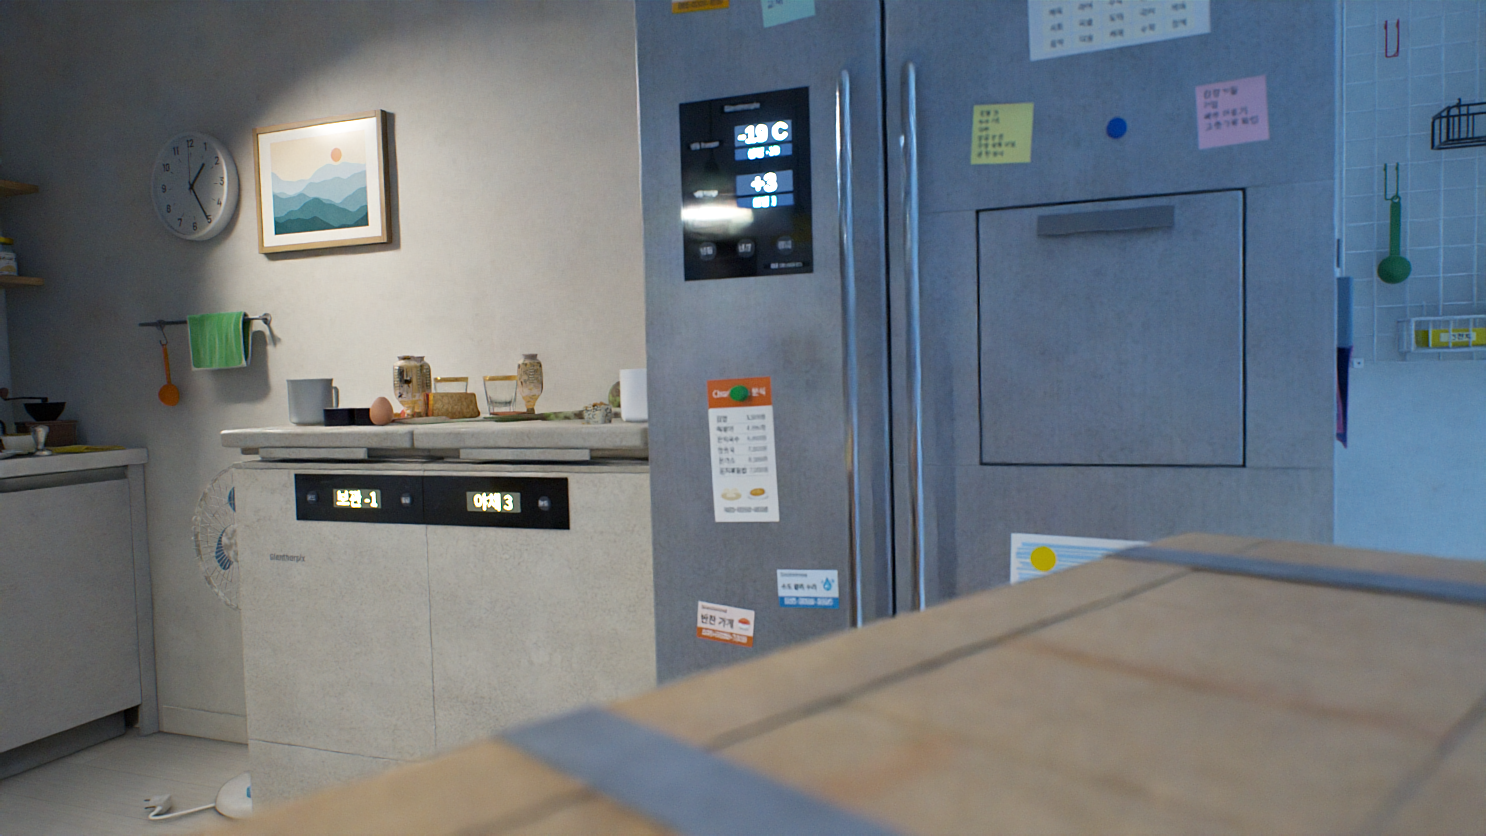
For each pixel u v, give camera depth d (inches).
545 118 93.38
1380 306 69.23
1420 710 15.24
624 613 64.21
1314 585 23.86
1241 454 47.10
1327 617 20.92
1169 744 14.13
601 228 91.91
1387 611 21.26
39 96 117.92
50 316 119.43
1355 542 71.42
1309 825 11.57
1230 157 46.62
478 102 95.94
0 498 100.12
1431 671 17.09
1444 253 68.48
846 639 19.93
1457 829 11.36
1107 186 48.63
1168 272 47.76
